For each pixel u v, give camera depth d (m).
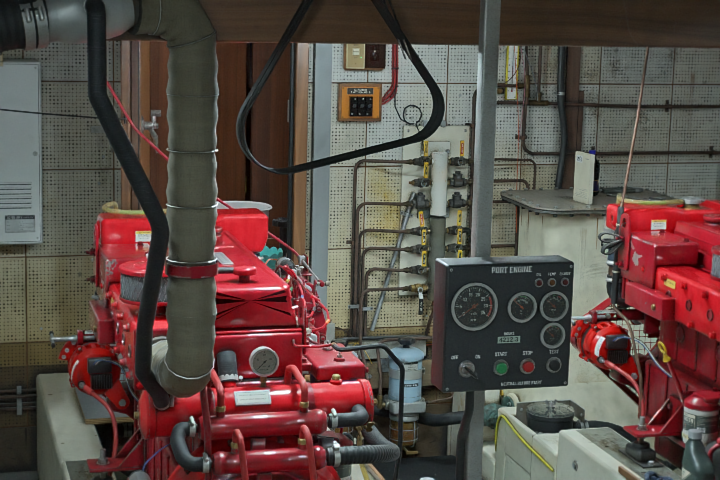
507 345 2.933
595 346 4.697
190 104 2.966
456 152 5.650
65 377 5.338
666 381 4.591
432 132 3.089
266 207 6.226
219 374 3.515
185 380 3.097
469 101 5.647
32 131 5.106
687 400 4.238
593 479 4.549
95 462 4.082
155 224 2.911
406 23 3.120
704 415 4.207
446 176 5.572
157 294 3.070
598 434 4.754
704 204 4.826
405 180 5.615
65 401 5.047
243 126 2.981
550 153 5.740
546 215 5.317
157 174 6.296
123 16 2.861
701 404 4.204
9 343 5.344
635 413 5.463
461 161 5.563
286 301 3.578
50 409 4.952
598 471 4.513
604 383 5.450
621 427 5.191
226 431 3.359
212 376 3.430
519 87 5.657
